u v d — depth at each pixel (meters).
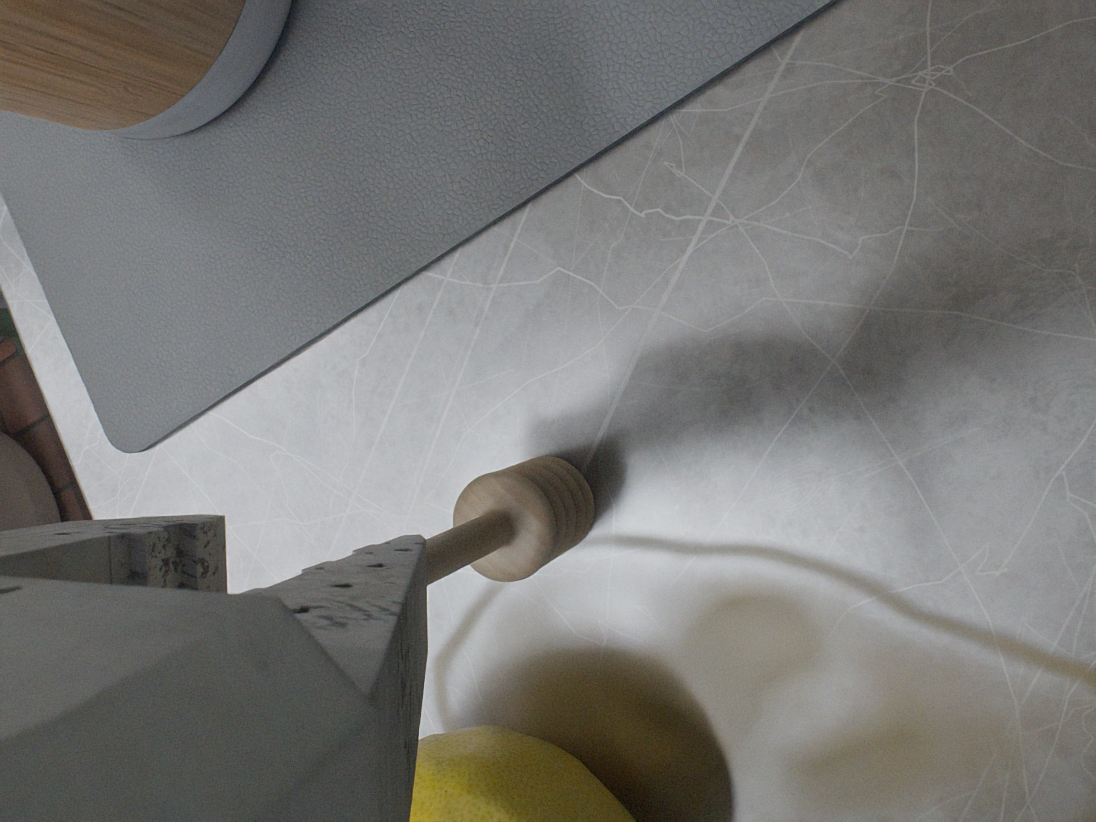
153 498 0.226
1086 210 0.149
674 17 0.170
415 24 0.189
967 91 0.155
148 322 0.220
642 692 0.182
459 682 0.197
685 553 0.177
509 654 0.193
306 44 0.199
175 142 0.214
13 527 1.373
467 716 0.197
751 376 0.171
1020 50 0.151
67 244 0.228
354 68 0.195
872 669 0.165
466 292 0.191
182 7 0.172
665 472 0.178
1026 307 0.153
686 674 0.178
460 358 0.193
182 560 0.117
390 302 0.198
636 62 0.173
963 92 0.155
